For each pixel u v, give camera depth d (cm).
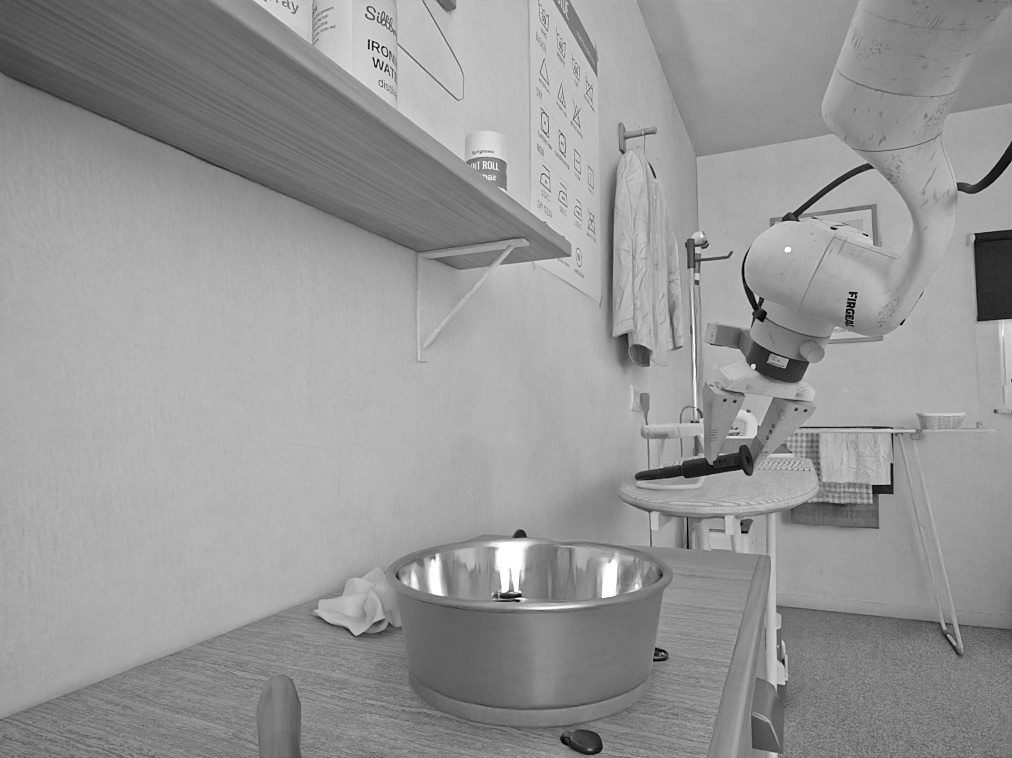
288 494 64.2
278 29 39.2
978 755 186.6
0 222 41.5
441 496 91.7
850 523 309.2
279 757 25.9
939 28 40.3
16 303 42.2
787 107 306.6
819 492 143.2
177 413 52.9
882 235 324.3
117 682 43.9
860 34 43.7
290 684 33.0
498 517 108.8
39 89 43.9
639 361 190.9
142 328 50.3
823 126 327.2
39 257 43.6
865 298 53.4
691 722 37.4
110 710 39.7
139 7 35.1
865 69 43.9
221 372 57.1
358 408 74.9
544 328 132.0
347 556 72.2
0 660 40.7
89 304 46.6
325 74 43.1
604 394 172.1
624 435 190.7
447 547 52.4
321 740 35.7
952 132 313.8
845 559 324.4
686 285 314.2
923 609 308.7
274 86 43.6
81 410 45.8
